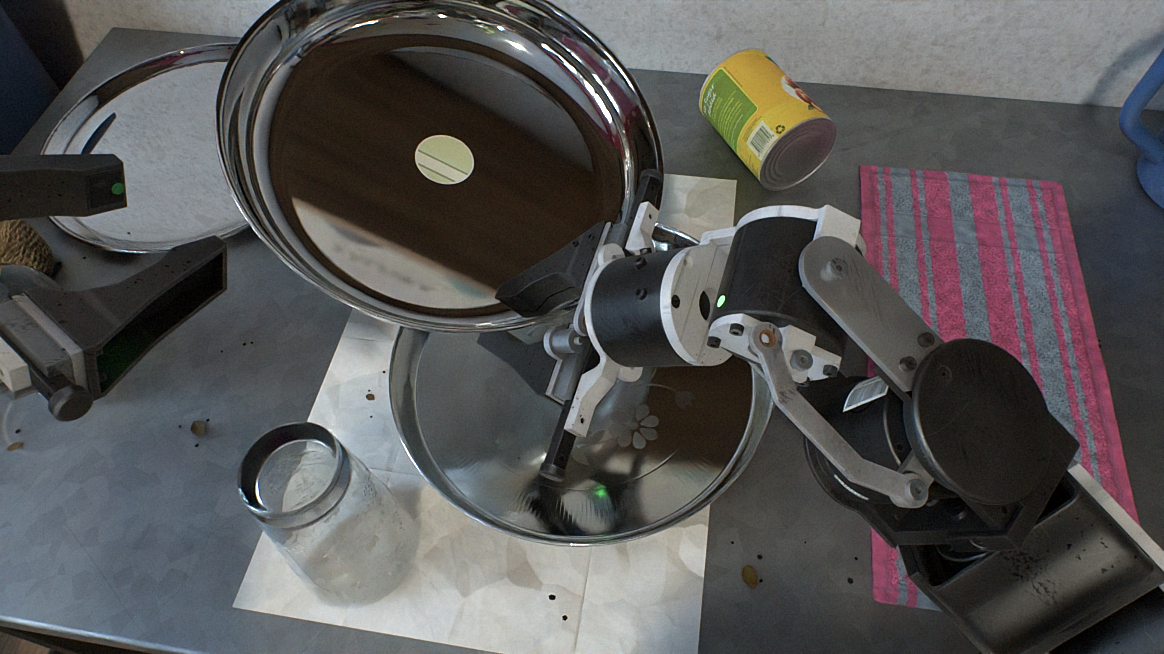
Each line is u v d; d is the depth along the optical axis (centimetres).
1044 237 64.0
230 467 55.5
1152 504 51.8
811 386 35.5
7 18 77.0
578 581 50.2
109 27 86.0
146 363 60.6
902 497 29.2
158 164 72.8
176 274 32.1
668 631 48.3
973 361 30.0
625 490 53.4
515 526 52.2
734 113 66.0
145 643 49.0
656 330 34.9
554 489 53.6
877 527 35.2
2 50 75.9
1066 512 29.4
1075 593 29.9
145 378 59.9
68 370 27.8
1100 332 59.3
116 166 37.2
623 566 50.6
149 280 31.4
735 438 55.3
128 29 84.8
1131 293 61.2
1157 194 65.5
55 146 73.3
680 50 76.3
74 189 36.3
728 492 53.2
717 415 56.3
